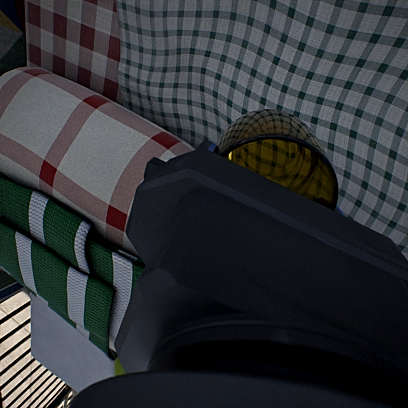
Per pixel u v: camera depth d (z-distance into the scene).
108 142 0.258
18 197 0.283
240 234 0.065
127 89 0.309
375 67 0.209
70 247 0.259
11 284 0.657
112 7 0.289
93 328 0.298
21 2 0.417
